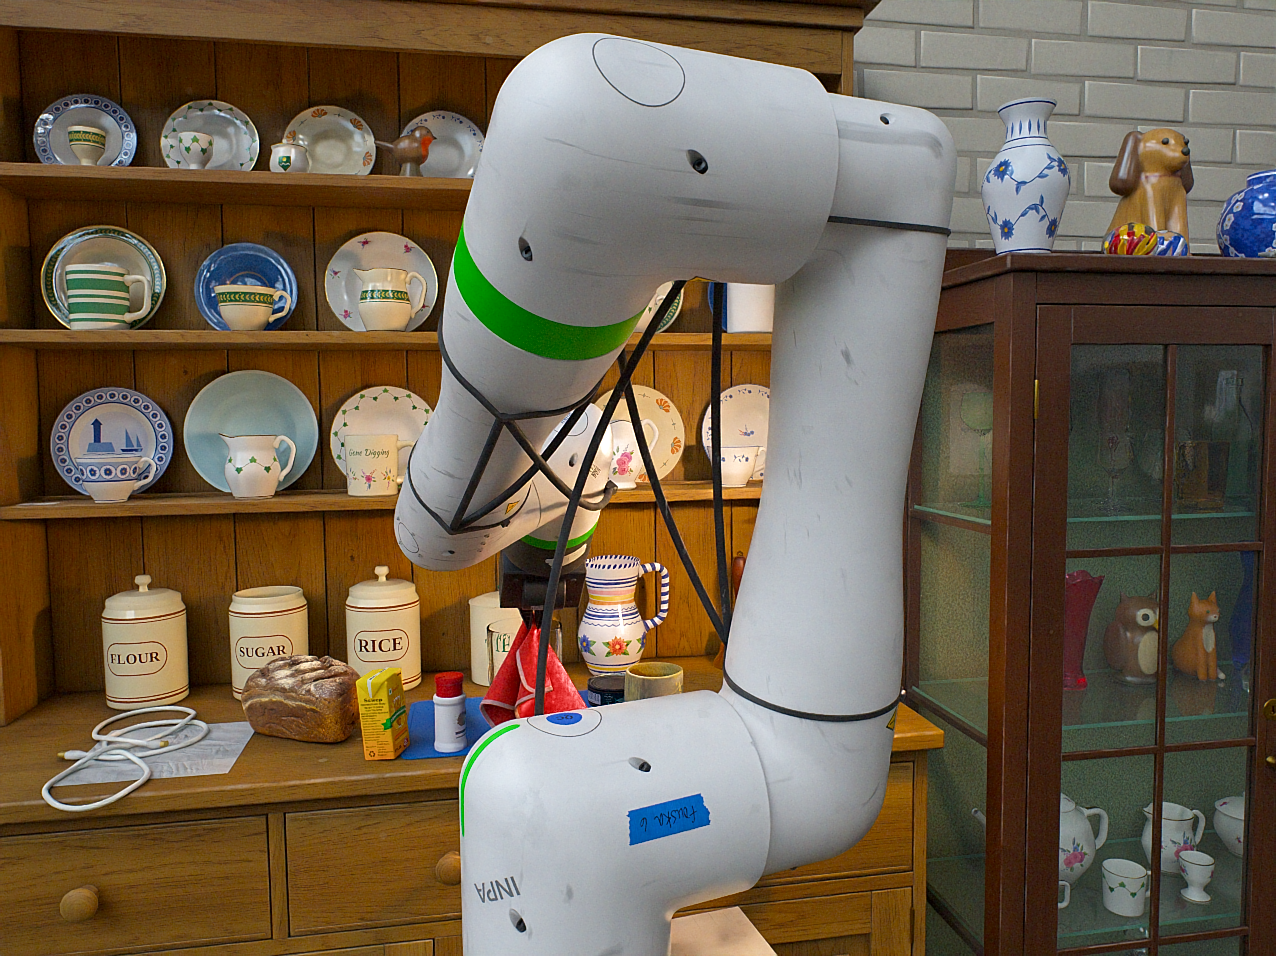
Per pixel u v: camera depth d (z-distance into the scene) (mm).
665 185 457
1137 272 1189
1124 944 1265
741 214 482
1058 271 1173
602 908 535
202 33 1289
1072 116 1743
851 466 571
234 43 1441
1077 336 1188
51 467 1436
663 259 492
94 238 1411
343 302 1470
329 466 1510
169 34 1282
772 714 606
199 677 1496
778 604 598
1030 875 1230
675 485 1555
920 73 1681
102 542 1456
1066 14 1726
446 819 1155
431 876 1156
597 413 899
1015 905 1229
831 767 603
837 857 1254
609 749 565
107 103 1401
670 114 450
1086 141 1748
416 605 1464
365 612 1418
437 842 1155
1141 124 1770
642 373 1592
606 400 1569
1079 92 1740
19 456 1363
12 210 1359
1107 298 1192
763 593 607
